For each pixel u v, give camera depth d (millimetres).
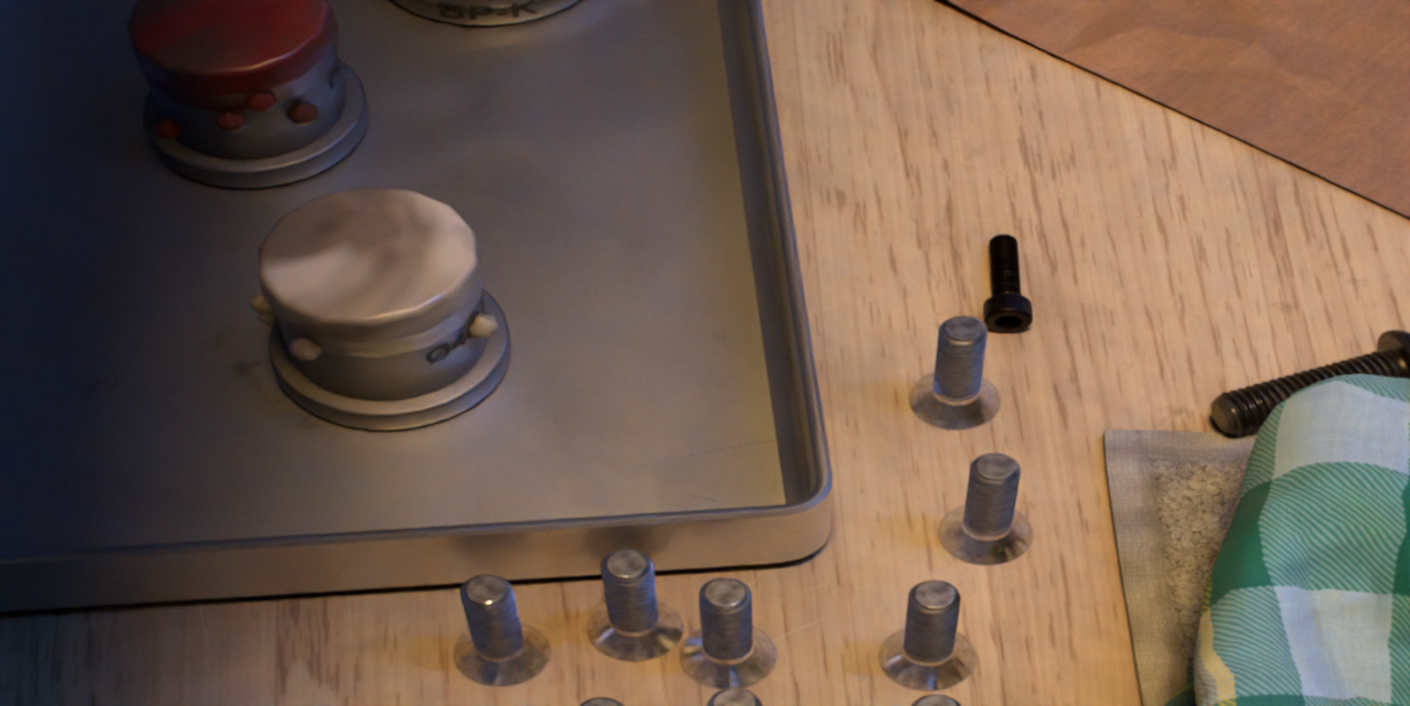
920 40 679
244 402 604
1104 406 621
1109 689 580
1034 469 610
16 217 629
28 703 562
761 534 574
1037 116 667
